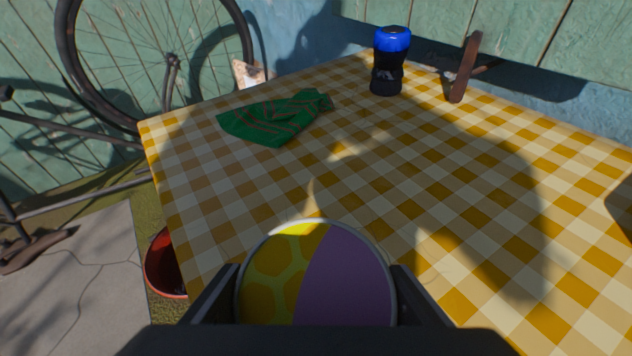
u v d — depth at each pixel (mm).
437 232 294
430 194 334
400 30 446
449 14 426
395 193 339
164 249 1096
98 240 1234
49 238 1214
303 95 525
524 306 235
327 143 422
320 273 120
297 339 65
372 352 61
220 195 355
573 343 214
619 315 226
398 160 383
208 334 66
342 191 347
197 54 1484
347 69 619
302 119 455
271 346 63
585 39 318
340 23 801
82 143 1430
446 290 249
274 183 365
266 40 1295
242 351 61
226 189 363
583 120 421
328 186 355
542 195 322
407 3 472
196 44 1453
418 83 547
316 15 883
